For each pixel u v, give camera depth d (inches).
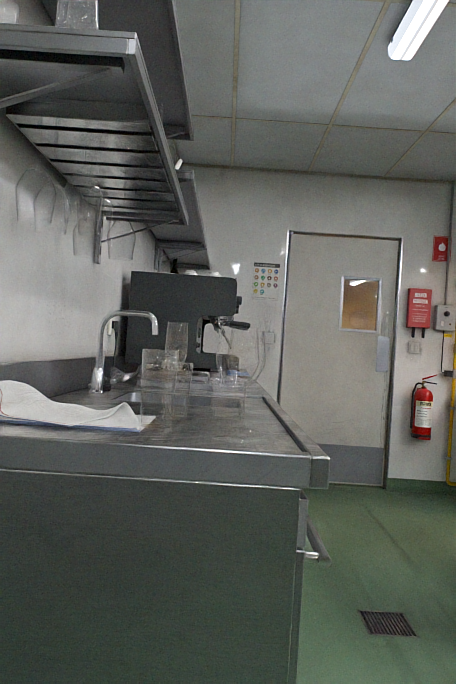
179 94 64.92
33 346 53.32
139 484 31.56
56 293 59.30
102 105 40.63
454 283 172.34
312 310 174.21
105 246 80.67
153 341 94.08
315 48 102.61
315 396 173.96
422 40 92.17
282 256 172.14
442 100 119.55
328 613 86.78
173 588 31.51
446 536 129.53
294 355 174.04
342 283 174.21
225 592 31.52
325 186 172.42
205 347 171.76
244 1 90.20
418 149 147.99
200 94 124.40
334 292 174.30
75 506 31.52
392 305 174.35
